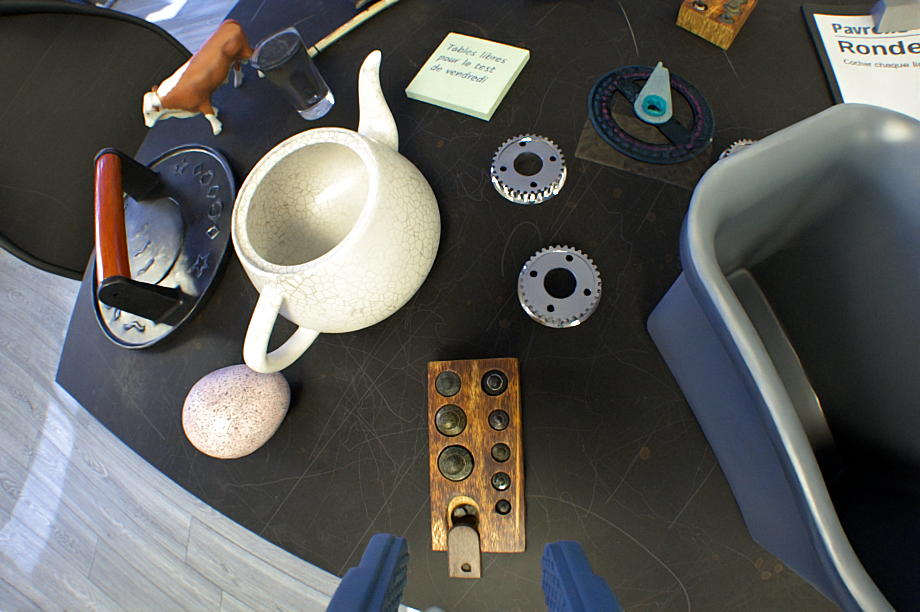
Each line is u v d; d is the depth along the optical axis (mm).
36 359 1321
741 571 190
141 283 257
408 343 261
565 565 97
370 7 354
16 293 1471
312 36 357
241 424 215
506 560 219
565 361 242
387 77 321
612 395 232
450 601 217
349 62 335
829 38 261
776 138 110
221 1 1700
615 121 276
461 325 258
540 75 296
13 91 396
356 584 83
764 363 99
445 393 225
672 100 273
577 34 302
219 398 213
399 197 207
